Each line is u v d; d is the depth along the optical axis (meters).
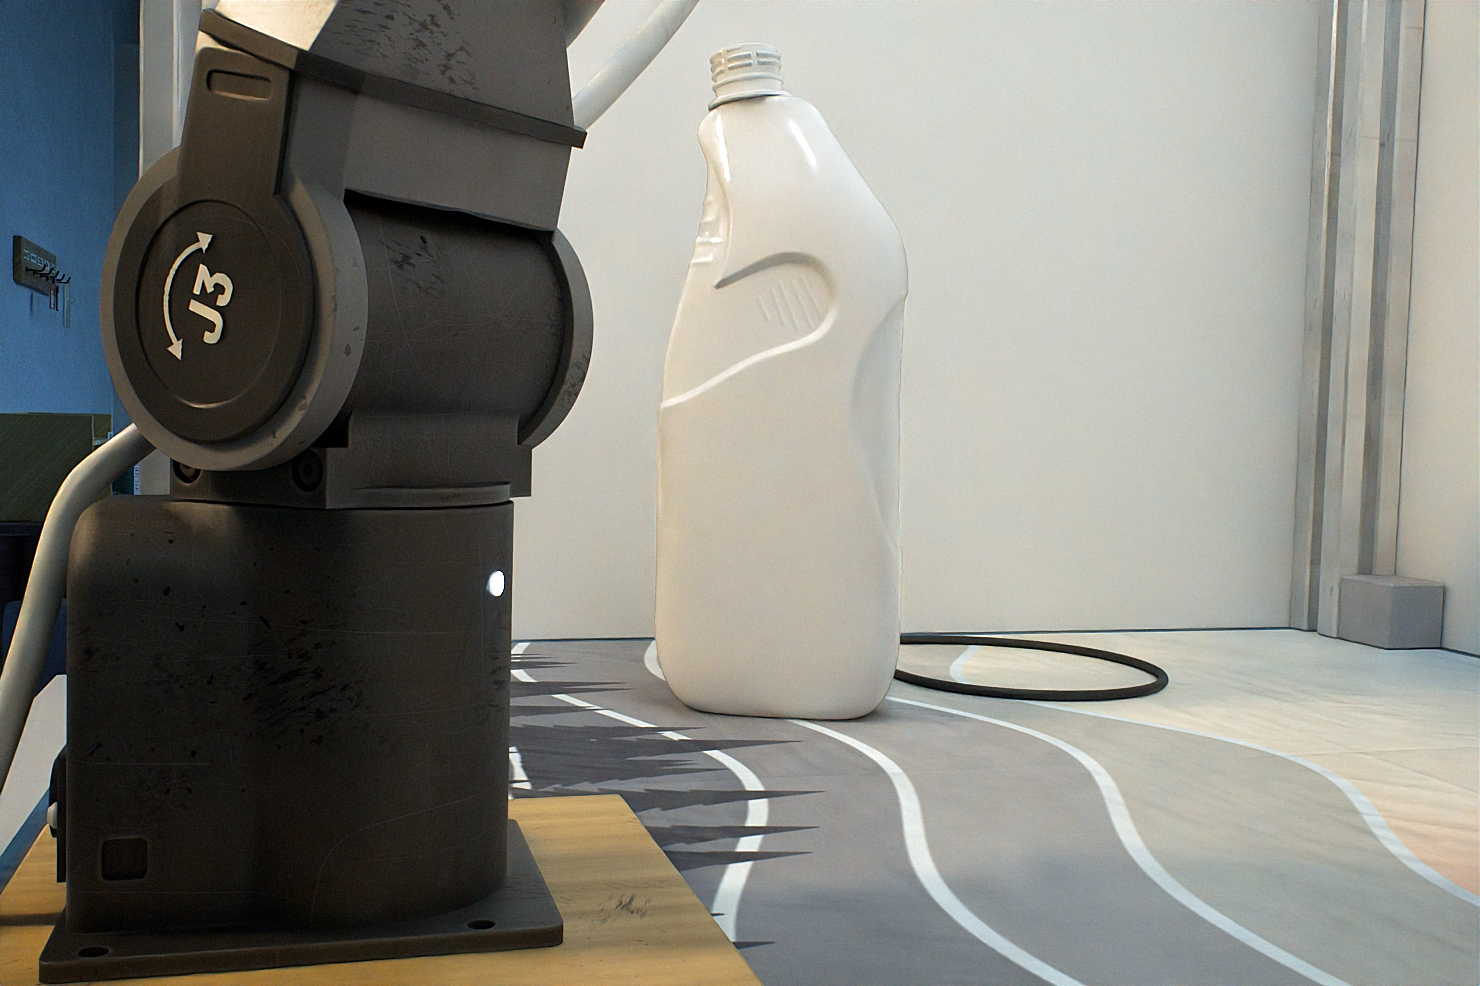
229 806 0.283
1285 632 0.838
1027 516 0.806
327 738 0.281
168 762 0.279
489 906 0.299
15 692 0.293
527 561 0.731
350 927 0.284
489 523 0.299
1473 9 0.777
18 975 0.267
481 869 0.302
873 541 0.550
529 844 0.355
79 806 0.276
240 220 0.268
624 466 0.742
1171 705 0.612
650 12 0.731
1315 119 0.838
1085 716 0.585
